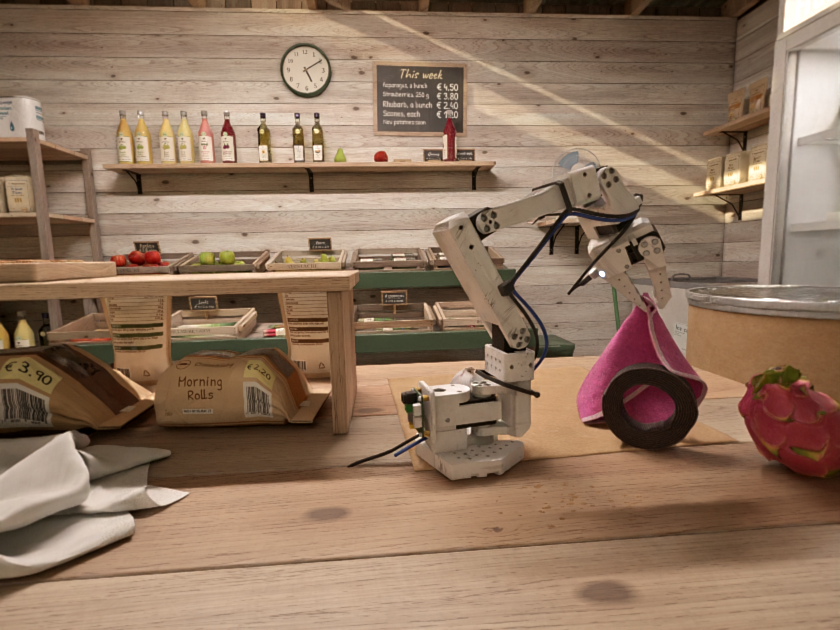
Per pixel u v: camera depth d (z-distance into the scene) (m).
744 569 0.286
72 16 2.337
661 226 2.729
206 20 2.389
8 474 0.367
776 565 0.289
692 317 1.253
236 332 1.903
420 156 2.564
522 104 2.581
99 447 0.452
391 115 2.516
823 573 0.281
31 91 2.365
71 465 0.369
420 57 2.498
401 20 2.466
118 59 2.379
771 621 0.246
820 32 1.485
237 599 0.271
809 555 0.298
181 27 2.384
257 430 0.542
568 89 2.583
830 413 0.378
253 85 2.447
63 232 2.464
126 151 2.320
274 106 2.469
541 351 2.340
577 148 2.455
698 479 0.401
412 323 1.957
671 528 0.331
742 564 0.291
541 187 0.447
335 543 0.323
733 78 2.733
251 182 2.509
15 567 0.285
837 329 0.944
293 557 0.309
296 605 0.265
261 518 0.356
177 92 2.421
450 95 2.528
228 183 2.500
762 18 2.440
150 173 2.443
